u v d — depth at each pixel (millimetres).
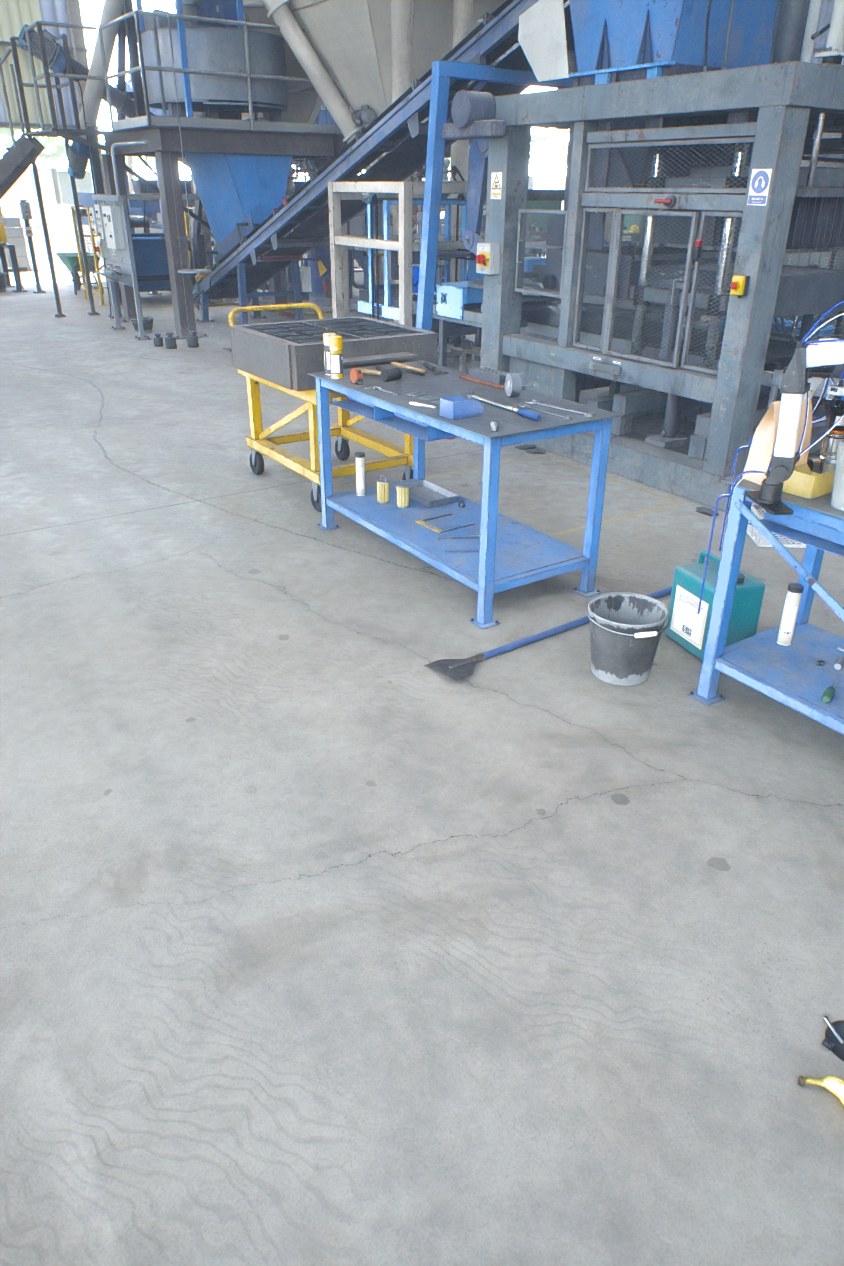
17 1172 1676
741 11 5245
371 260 8350
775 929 2246
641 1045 1938
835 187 5329
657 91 4845
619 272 5462
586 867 2445
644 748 2970
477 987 2074
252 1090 1832
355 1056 1906
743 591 3390
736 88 4458
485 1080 1858
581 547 4636
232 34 9933
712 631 3141
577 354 5897
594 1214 1617
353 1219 1605
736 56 5416
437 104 6486
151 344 10434
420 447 4995
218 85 10097
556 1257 1551
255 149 10531
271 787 2757
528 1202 1635
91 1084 1841
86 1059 1894
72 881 2377
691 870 2438
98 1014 1997
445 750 2948
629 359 5596
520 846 2521
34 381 8408
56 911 2278
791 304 5257
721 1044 1942
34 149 11582
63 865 2433
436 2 9124
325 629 3747
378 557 4483
